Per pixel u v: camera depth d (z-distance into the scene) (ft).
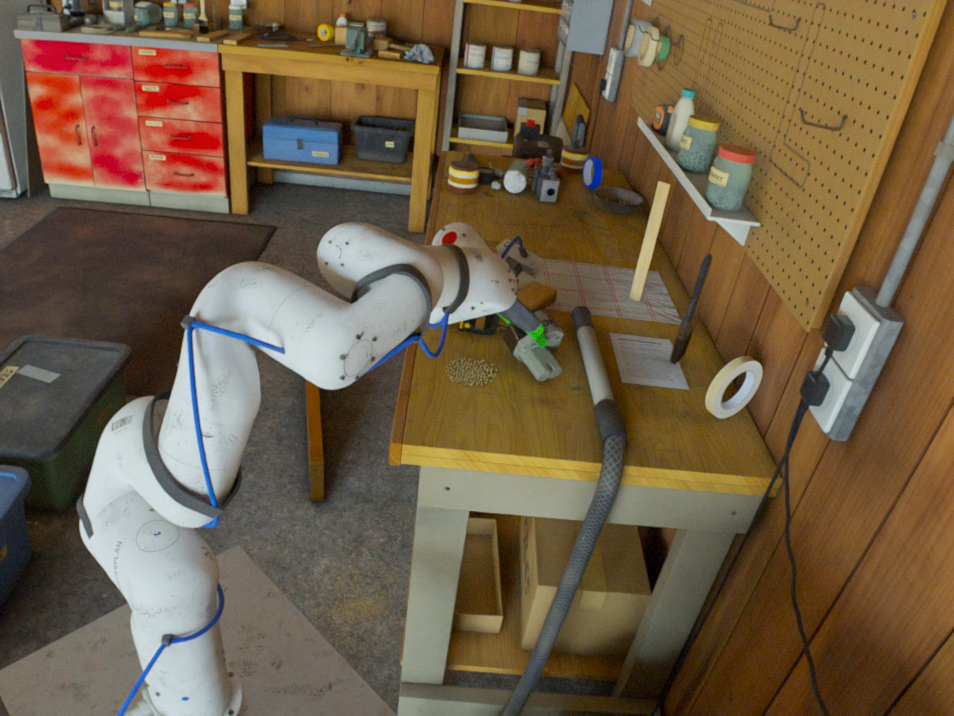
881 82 2.887
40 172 13.010
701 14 5.341
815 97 3.462
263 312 2.235
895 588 2.621
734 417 4.029
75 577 6.027
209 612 2.489
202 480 2.220
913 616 2.495
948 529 2.374
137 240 11.719
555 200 6.731
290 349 2.194
